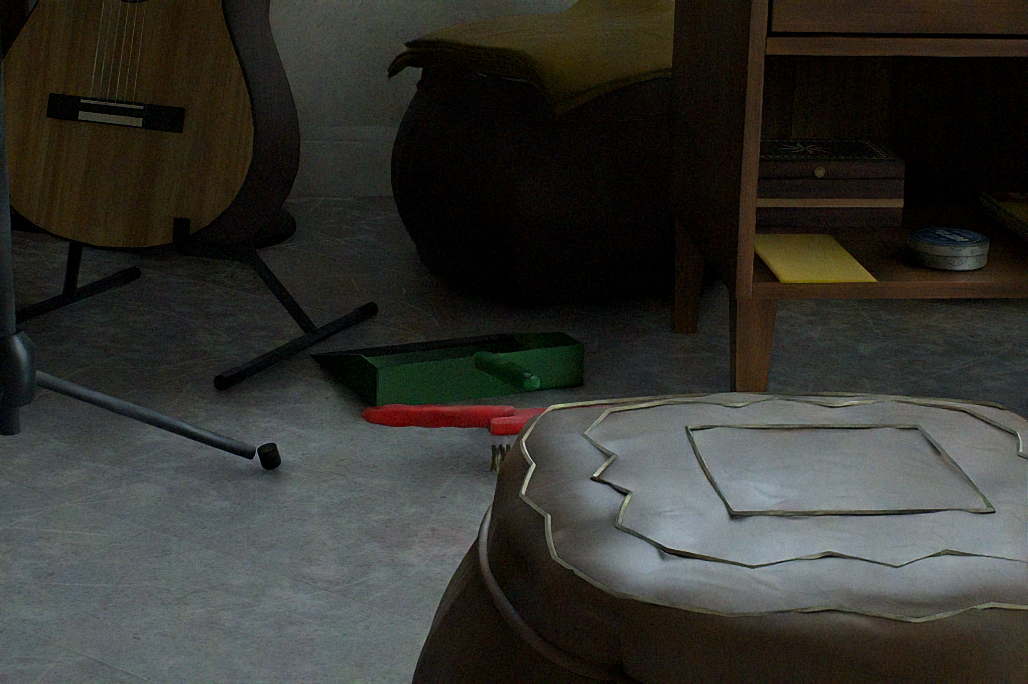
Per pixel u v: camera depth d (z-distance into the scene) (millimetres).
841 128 2412
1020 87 2418
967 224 2285
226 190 2174
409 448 2021
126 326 2410
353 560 1744
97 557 1738
